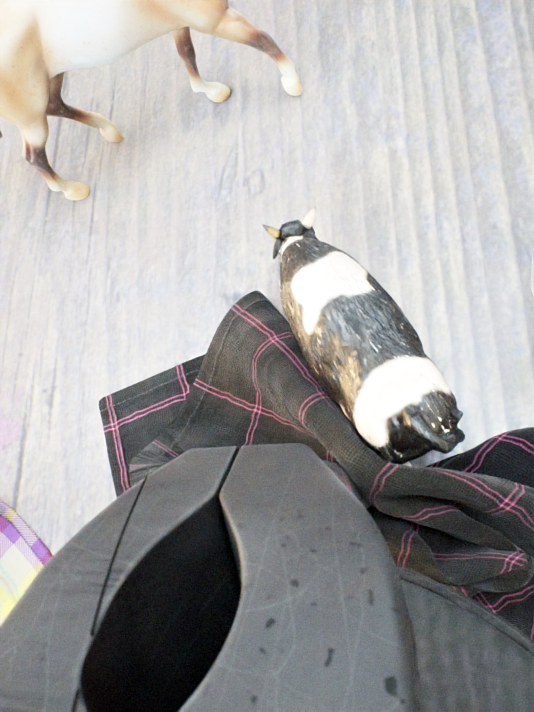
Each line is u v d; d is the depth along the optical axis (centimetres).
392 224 31.5
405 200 31.7
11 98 29.1
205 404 31.2
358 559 9.4
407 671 7.6
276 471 12.7
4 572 31.9
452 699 16.4
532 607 23.9
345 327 23.2
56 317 36.0
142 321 34.2
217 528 12.3
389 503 23.8
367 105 33.9
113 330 34.6
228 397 30.9
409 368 21.9
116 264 35.8
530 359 27.6
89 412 33.5
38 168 34.7
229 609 13.1
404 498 24.0
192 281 34.0
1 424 35.0
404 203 31.6
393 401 21.5
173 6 27.5
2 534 32.3
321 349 23.8
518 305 28.5
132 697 9.9
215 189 35.3
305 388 25.5
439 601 17.4
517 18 32.8
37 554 31.8
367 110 33.9
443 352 28.9
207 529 12.0
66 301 36.1
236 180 35.1
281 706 7.4
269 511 11.1
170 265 34.7
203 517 11.8
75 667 8.4
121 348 34.1
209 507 11.9
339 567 9.3
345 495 11.4
